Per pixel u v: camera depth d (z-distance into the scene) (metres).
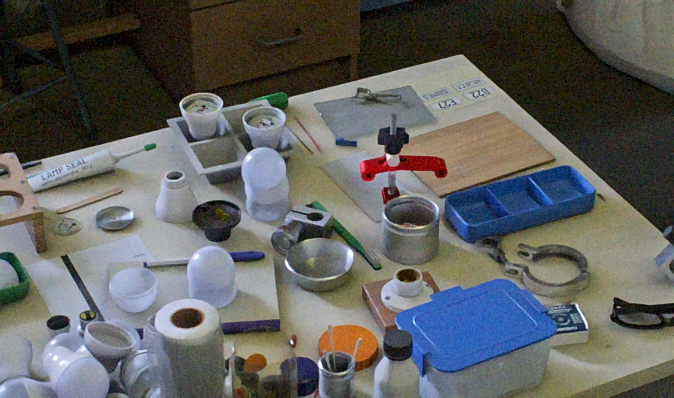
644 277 1.929
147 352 1.750
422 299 1.846
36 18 3.982
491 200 2.033
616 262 1.955
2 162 2.027
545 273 1.936
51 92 3.772
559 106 3.717
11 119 3.672
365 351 1.792
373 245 1.984
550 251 1.964
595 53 3.905
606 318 1.864
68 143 3.586
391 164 2.022
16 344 1.748
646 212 3.360
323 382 1.736
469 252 1.972
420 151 2.152
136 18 3.815
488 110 2.251
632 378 1.788
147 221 2.027
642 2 3.677
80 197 2.072
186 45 3.532
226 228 1.963
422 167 2.030
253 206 2.022
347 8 3.635
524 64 3.880
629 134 3.616
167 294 1.886
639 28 3.693
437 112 2.246
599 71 3.852
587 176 2.112
